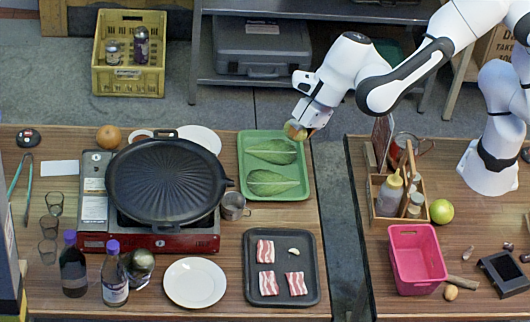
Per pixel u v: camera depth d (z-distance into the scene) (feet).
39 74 12.410
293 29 12.245
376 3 11.536
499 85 7.592
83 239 7.200
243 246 7.587
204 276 7.307
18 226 7.472
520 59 7.205
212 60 12.280
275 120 12.247
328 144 12.029
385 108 6.675
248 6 11.261
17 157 8.017
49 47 12.835
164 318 7.049
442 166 8.505
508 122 7.827
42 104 11.998
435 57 6.578
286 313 7.160
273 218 7.837
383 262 7.620
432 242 7.533
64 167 7.979
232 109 12.310
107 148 8.114
